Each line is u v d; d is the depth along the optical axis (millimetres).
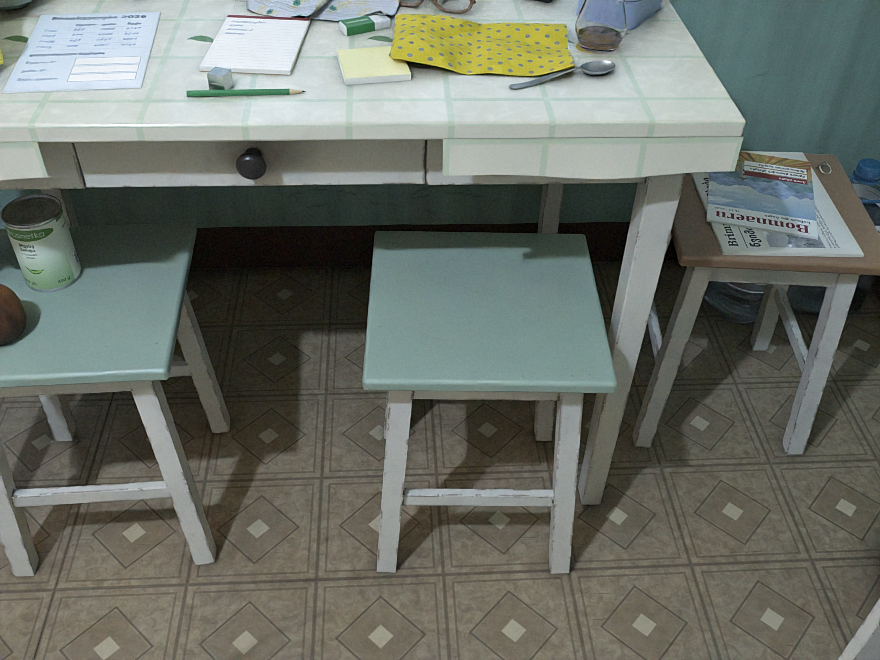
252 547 1408
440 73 1020
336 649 1283
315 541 1420
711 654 1294
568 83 1010
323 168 1022
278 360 1726
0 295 1076
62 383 1080
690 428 1623
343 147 1005
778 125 1779
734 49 1662
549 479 1527
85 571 1367
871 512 1492
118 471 1513
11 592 1337
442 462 1548
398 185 1820
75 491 1266
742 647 1303
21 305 1105
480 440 1588
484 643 1296
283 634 1298
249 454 1549
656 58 1066
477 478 1524
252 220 1857
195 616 1316
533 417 1633
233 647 1281
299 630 1304
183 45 1057
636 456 1570
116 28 1084
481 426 1613
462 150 958
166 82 985
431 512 1468
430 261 1259
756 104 1744
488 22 1132
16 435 1566
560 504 1282
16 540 1303
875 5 1620
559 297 1207
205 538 1343
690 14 1610
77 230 1291
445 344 1131
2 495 1241
